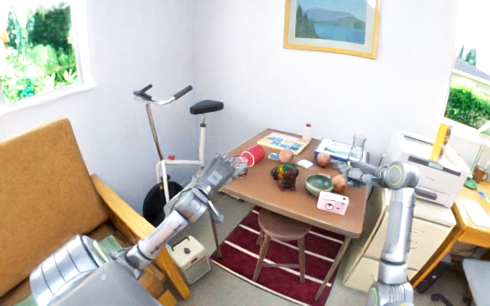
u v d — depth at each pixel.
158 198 1.248
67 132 0.677
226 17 1.310
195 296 0.996
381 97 1.085
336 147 1.138
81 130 0.930
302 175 0.955
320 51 1.144
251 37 1.306
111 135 1.150
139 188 1.481
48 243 0.562
